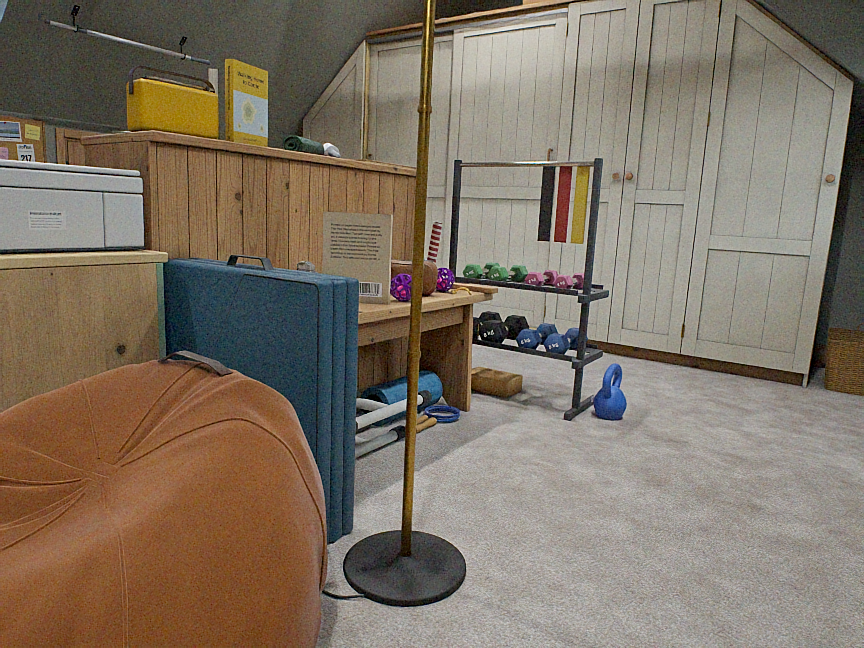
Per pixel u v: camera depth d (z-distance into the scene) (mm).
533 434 2067
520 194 3595
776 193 2816
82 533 787
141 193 1514
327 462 1265
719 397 2630
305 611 803
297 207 1904
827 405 2579
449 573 1204
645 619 1112
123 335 1342
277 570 767
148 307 1383
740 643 1054
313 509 915
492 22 3555
